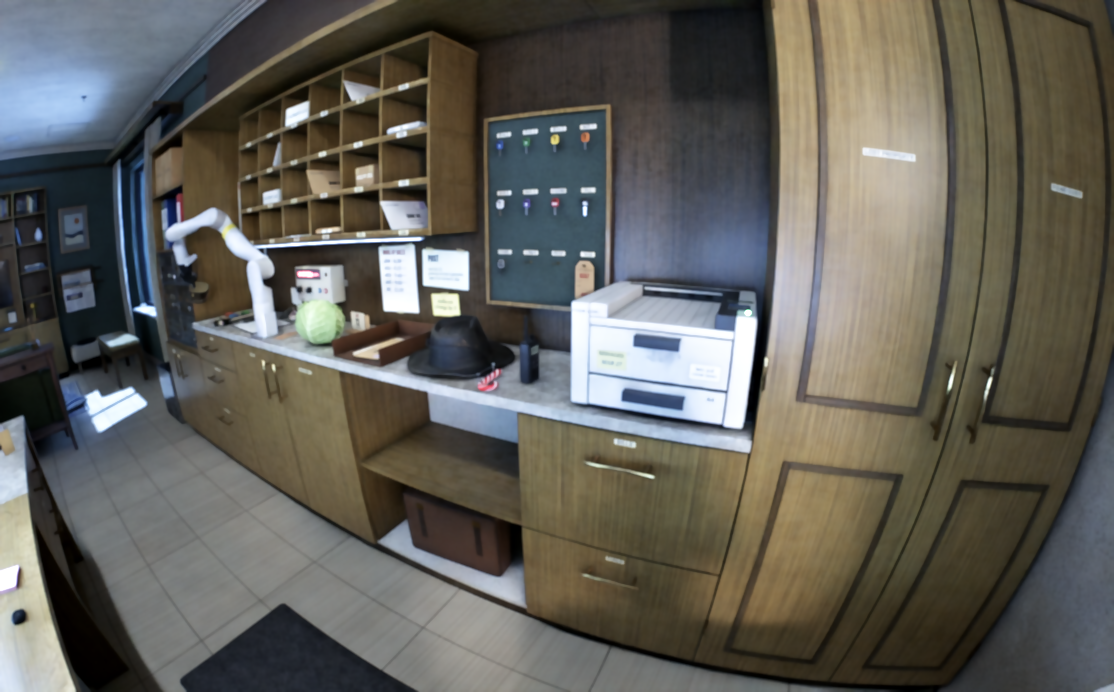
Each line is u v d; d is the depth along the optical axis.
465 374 1.250
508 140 1.380
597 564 1.122
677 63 1.111
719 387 0.900
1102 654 0.226
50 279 3.075
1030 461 0.574
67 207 3.187
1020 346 0.562
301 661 1.067
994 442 0.617
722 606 0.987
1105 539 0.353
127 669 0.761
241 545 1.568
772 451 0.852
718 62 1.061
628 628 1.138
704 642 1.038
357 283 1.862
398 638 1.249
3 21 0.670
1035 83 0.420
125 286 3.565
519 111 1.355
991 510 0.633
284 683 0.965
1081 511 0.461
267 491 2.005
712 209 1.184
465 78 1.325
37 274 2.920
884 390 0.722
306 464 1.675
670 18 1.077
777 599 0.915
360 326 1.731
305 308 1.512
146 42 1.811
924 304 0.653
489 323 1.600
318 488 1.681
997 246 0.555
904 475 0.728
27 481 0.639
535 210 1.401
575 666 1.177
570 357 1.433
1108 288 0.422
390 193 1.390
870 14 0.555
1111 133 0.338
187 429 2.554
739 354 0.868
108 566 1.171
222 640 1.057
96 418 2.475
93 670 0.636
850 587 0.823
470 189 1.454
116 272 4.024
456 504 1.448
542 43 1.259
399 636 1.258
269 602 1.294
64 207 3.146
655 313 1.029
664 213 1.247
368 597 1.420
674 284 1.285
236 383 1.835
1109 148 0.350
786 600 0.905
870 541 0.785
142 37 1.724
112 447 2.121
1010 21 0.404
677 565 1.016
